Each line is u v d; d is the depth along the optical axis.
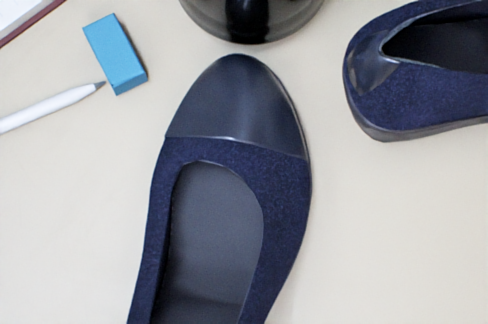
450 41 0.663
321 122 0.685
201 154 0.636
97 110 0.687
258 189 0.631
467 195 0.675
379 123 0.630
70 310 0.657
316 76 0.692
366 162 0.679
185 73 0.693
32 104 0.687
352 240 0.668
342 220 0.671
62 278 0.661
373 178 0.677
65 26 0.700
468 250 0.666
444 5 0.613
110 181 0.676
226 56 0.667
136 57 0.674
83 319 0.656
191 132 0.646
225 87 0.651
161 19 0.701
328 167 0.678
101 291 0.660
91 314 0.656
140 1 0.704
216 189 0.656
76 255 0.665
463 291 0.661
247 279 0.640
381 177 0.677
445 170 0.678
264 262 0.613
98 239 0.667
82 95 0.682
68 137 0.682
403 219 0.671
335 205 0.673
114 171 0.677
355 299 0.659
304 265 0.664
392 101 0.611
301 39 0.698
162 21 0.701
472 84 0.612
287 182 0.643
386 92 0.606
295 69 0.693
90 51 0.696
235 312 0.631
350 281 0.662
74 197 0.673
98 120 0.685
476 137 0.683
